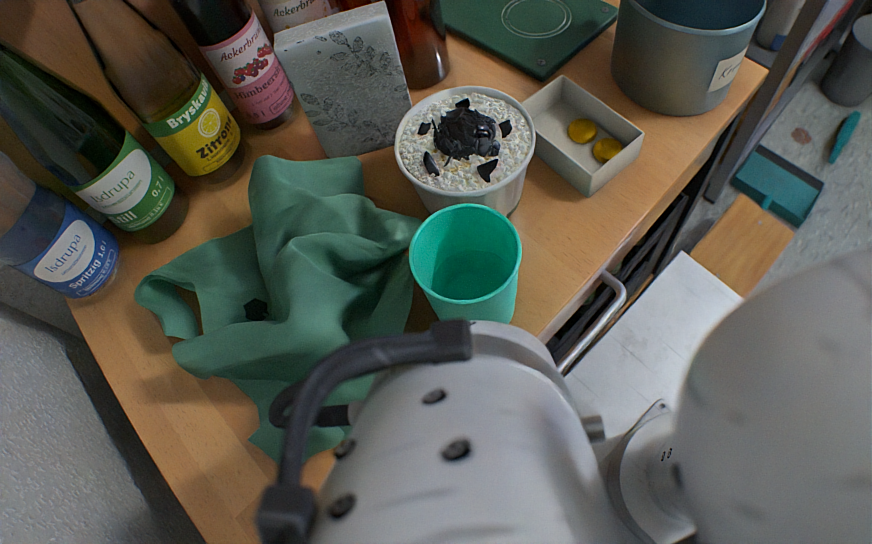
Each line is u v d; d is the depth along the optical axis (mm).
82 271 445
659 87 456
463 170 389
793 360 68
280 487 106
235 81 473
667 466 359
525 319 420
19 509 316
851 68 1392
